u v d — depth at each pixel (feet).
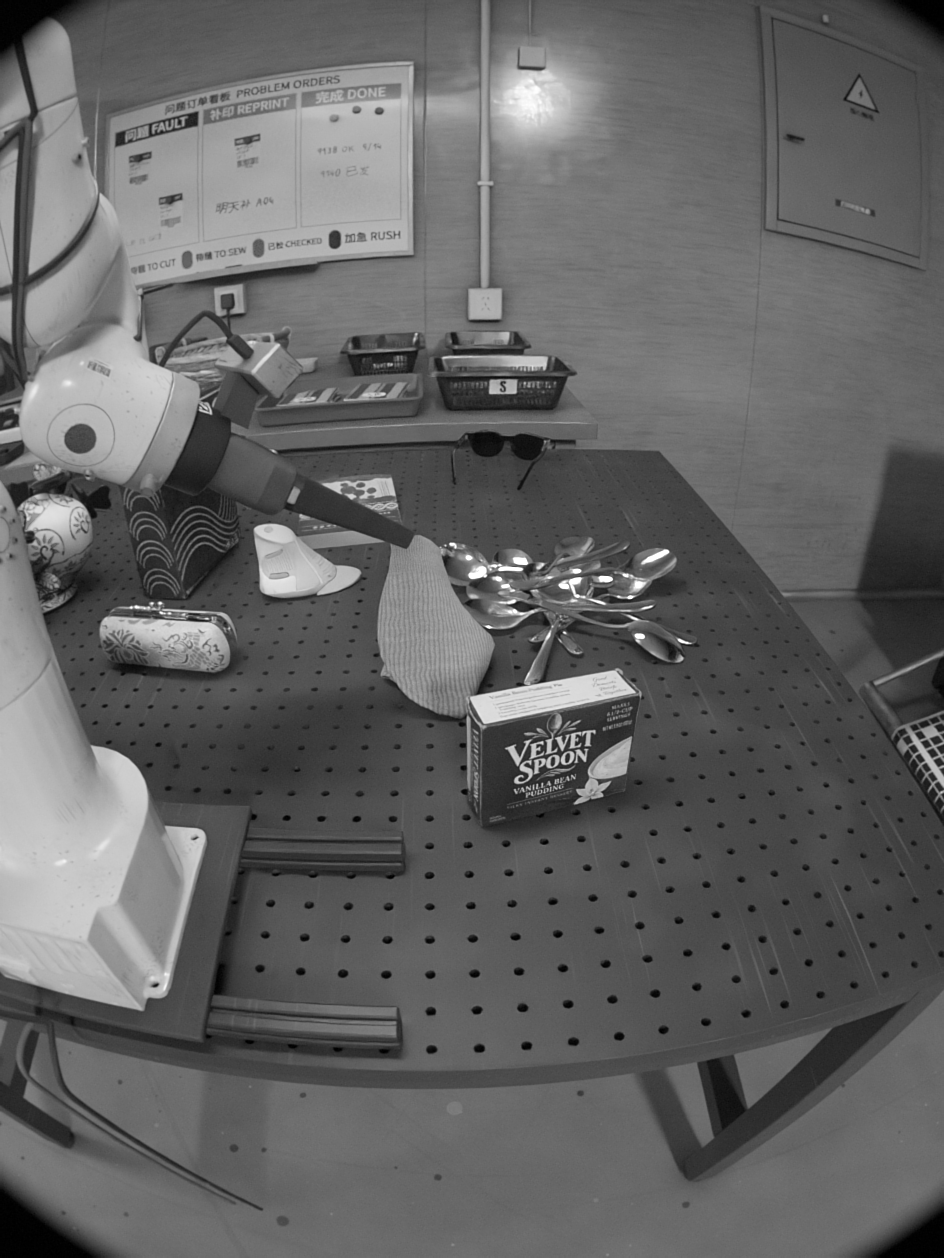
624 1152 2.595
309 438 3.863
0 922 0.802
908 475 6.735
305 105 4.433
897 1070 2.706
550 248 5.398
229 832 1.337
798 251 5.403
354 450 4.109
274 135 4.559
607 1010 1.082
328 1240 2.102
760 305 5.716
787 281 5.577
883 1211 1.899
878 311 5.710
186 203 4.790
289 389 4.530
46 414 0.993
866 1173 2.163
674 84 4.499
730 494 6.777
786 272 5.527
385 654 1.776
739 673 1.984
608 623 2.226
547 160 4.940
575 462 3.629
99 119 4.146
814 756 1.652
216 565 2.594
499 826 1.491
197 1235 1.975
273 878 1.340
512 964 1.179
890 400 6.247
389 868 1.366
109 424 1.066
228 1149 2.501
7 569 0.751
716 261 5.483
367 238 5.198
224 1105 2.743
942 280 5.463
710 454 6.533
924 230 5.116
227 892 1.200
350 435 3.877
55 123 0.634
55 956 0.841
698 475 6.648
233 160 4.635
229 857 1.278
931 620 7.072
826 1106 2.628
